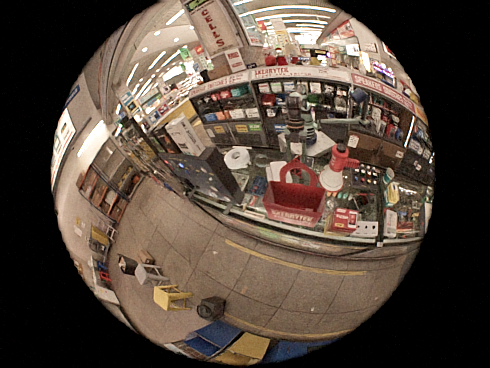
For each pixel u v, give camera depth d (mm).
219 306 875
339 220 357
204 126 2482
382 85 450
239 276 1154
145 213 2284
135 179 3047
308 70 973
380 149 1021
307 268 989
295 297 794
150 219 2121
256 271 1151
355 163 436
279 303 798
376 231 294
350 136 1260
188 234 1698
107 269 1263
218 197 729
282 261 1145
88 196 1408
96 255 1245
